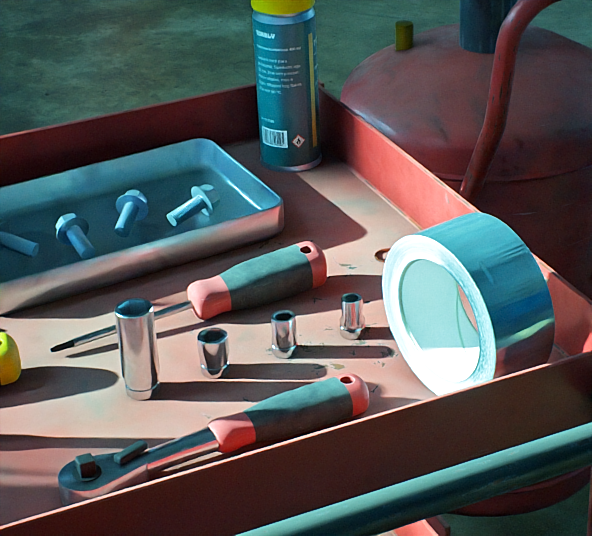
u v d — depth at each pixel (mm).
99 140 1230
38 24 3908
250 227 1111
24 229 1156
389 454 847
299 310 1035
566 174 1595
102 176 1203
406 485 775
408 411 838
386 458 847
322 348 991
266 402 899
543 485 1793
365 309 1033
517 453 795
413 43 1719
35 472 885
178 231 1142
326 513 758
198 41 3744
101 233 1144
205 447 877
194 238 1091
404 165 1134
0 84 3549
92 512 778
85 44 3761
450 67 1643
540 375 869
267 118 1214
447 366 934
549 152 1576
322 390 907
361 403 910
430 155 1589
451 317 961
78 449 903
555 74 1624
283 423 890
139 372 934
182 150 1228
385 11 3877
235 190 1197
